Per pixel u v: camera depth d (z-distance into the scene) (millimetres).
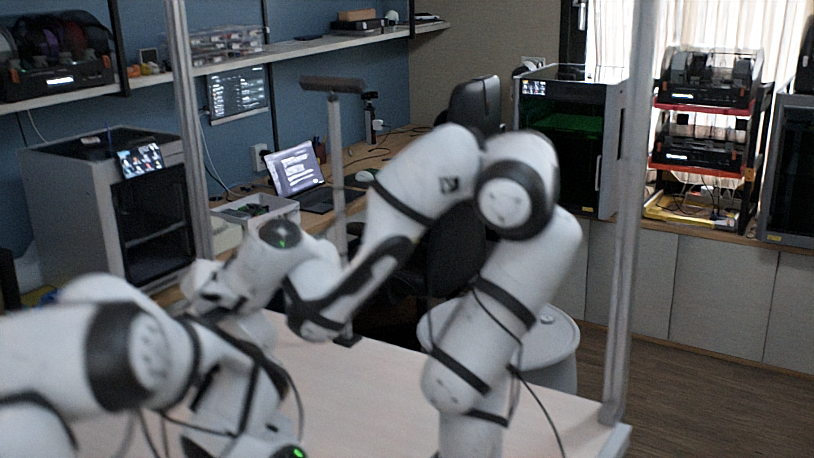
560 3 3870
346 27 3633
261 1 3368
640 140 1461
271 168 3125
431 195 1096
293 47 3298
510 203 1000
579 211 3458
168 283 2379
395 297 3137
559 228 1077
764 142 3346
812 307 3124
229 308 1257
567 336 2141
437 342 1168
